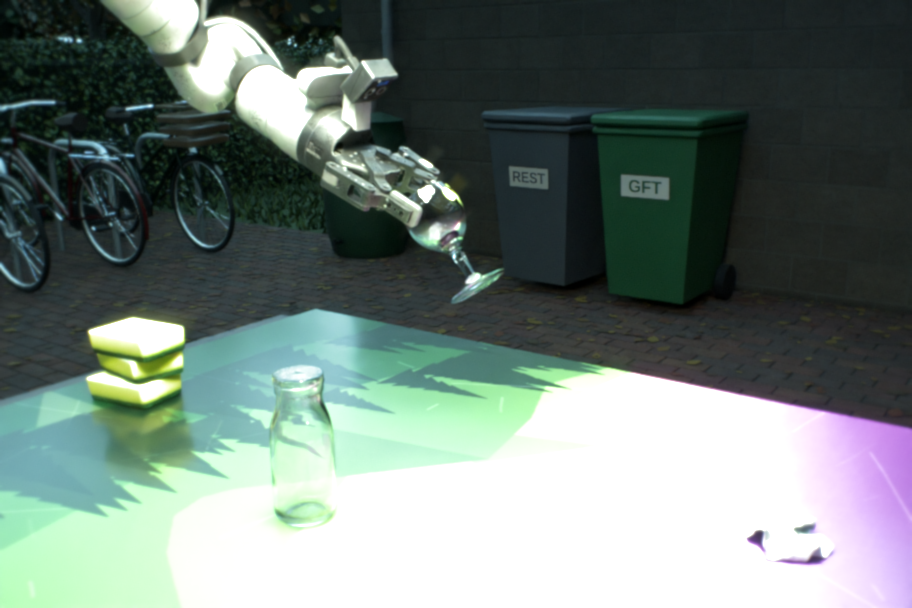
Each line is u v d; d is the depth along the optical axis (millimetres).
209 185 9195
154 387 1096
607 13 5267
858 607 682
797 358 3962
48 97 7678
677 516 821
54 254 6326
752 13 4784
